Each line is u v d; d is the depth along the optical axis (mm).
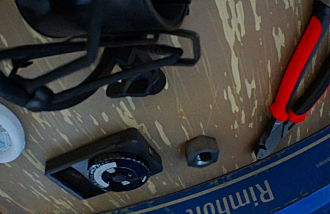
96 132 232
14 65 113
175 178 297
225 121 244
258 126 257
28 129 220
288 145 291
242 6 170
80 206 321
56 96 78
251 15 175
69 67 61
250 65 205
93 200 313
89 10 72
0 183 275
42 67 182
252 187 278
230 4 168
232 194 283
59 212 331
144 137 244
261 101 233
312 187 240
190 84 210
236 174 299
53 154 246
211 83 212
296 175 261
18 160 247
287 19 179
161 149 258
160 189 310
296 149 283
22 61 121
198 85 212
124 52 137
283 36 189
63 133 228
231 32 183
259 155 267
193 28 178
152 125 235
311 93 219
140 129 236
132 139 222
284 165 277
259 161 297
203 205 289
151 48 115
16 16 151
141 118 228
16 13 150
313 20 171
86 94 116
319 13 163
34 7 75
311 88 220
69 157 238
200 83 211
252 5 169
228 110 235
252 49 195
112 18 75
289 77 201
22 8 77
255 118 248
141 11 69
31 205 315
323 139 272
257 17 176
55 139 232
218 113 236
